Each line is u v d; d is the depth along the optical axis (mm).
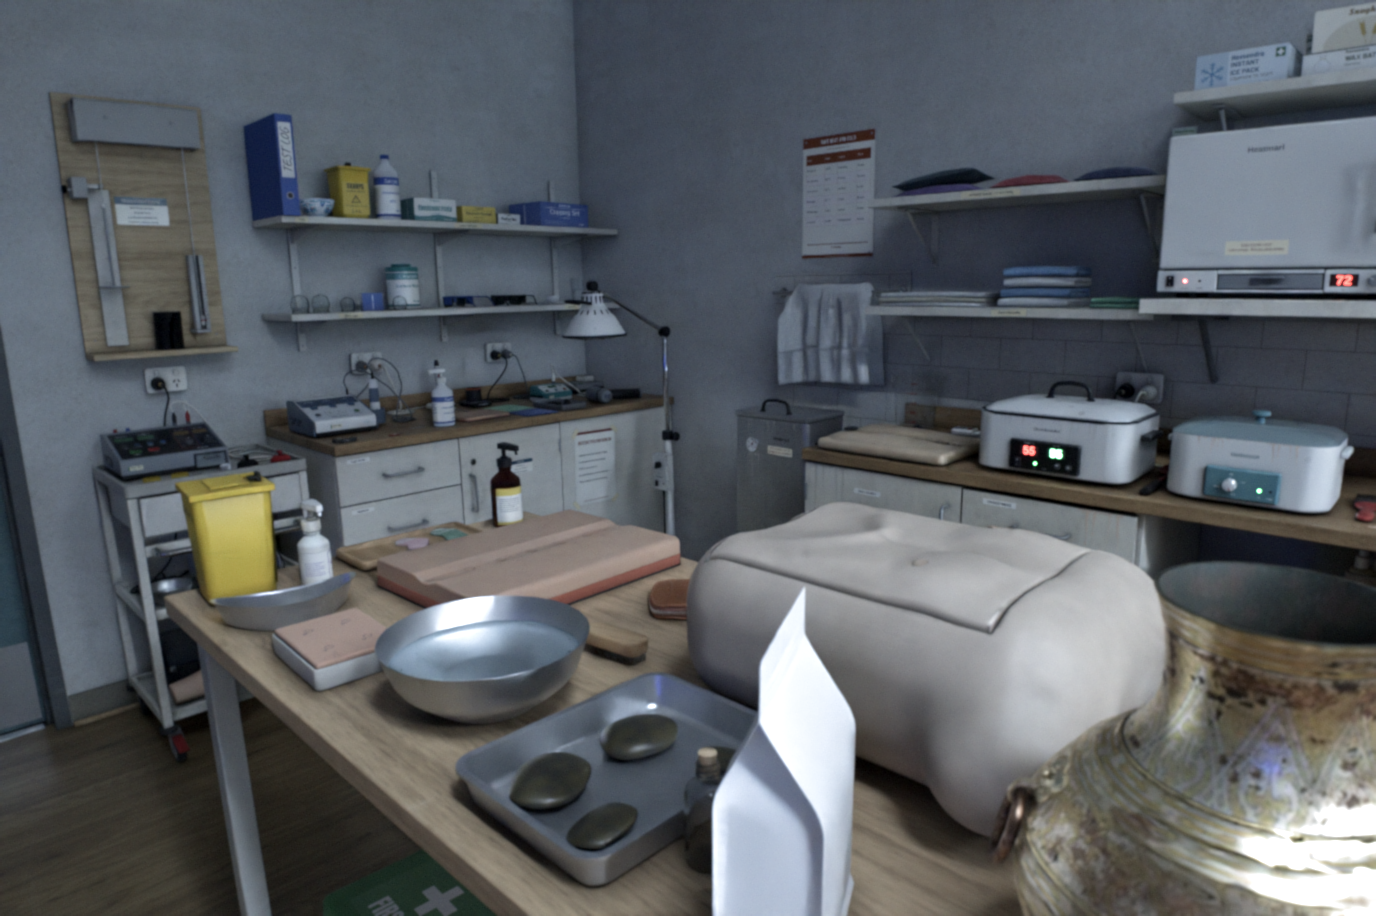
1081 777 471
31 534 2543
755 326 3277
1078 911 425
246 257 2894
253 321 2940
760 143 3122
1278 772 398
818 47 2885
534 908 645
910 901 646
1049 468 1995
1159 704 459
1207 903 385
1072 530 1955
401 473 2748
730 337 3375
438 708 867
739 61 3128
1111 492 1891
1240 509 1732
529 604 1068
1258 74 1851
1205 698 422
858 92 2807
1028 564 817
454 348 3525
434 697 858
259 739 2607
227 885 1953
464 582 1228
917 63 2646
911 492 2240
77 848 2079
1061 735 649
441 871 1521
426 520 2854
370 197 3181
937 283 2721
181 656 2614
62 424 2571
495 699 862
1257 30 2016
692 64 3288
